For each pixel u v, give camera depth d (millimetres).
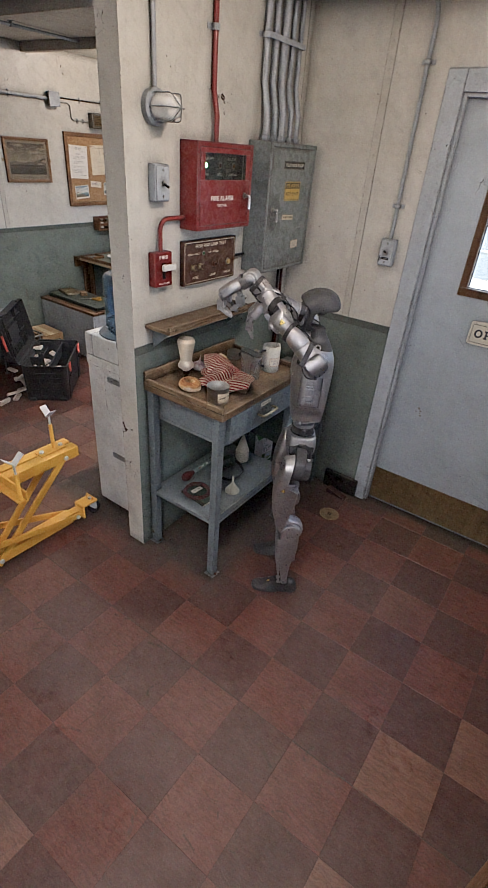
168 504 2483
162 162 1690
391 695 1839
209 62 1700
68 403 3637
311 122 2230
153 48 1489
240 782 1549
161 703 1748
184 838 1414
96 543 2410
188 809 1476
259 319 2557
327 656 1962
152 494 2305
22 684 1770
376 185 2172
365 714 1769
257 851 1400
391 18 1905
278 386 2093
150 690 1786
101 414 2391
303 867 1376
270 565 2369
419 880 1371
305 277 2547
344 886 1347
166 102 1506
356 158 2177
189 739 1650
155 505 2326
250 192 1999
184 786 1528
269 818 1471
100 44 1450
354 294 2428
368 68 2015
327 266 2453
